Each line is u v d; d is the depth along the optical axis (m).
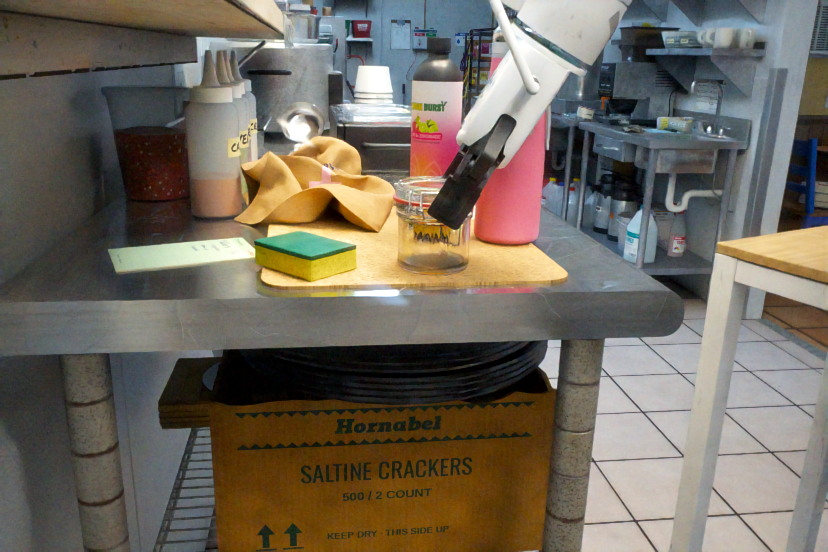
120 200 0.961
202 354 1.866
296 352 0.746
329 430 0.821
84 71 0.770
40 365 0.762
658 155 3.457
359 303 0.608
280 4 4.160
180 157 0.961
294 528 0.854
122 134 0.931
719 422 1.157
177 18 0.633
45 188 0.784
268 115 1.530
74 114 0.885
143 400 1.216
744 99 3.517
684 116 4.025
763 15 3.350
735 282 1.077
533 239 0.777
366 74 1.881
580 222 4.420
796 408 2.710
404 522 0.872
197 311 0.592
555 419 0.720
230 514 0.837
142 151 0.933
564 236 0.828
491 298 0.623
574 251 0.765
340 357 0.735
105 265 0.673
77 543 0.870
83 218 0.913
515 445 0.860
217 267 0.676
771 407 2.712
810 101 4.503
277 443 0.817
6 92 0.688
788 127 3.360
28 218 0.736
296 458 0.826
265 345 0.608
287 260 0.644
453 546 0.892
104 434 0.645
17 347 0.580
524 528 0.898
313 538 0.861
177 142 0.950
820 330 3.515
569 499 0.728
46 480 0.773
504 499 0.881
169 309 0.588
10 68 0.581
